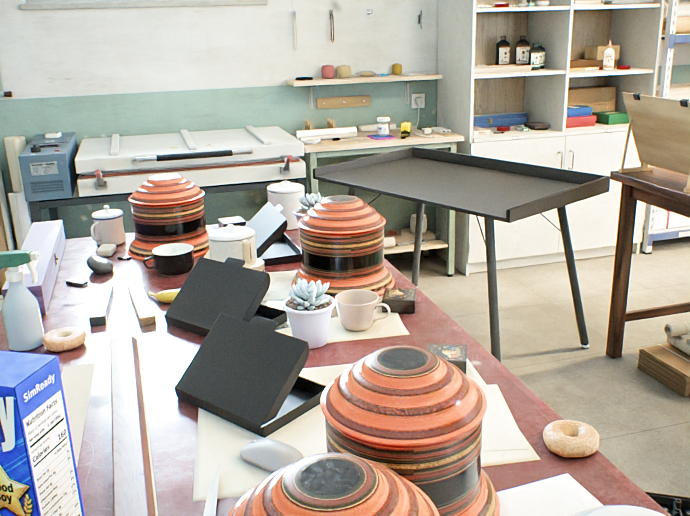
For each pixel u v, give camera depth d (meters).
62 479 0.796
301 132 3.959
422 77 4.089
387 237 4.129
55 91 3.761
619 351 3.181
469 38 3.860
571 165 4.205
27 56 3.677
